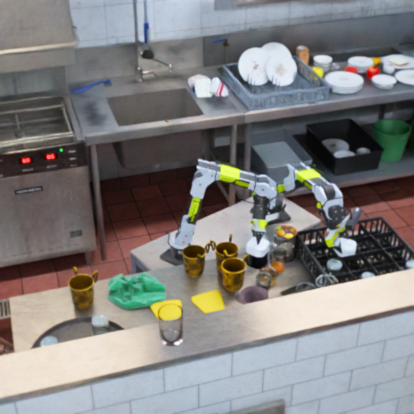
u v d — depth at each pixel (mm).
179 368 1912
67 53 3384
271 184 2762
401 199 4775
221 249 2748
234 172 2711
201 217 4597
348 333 2047
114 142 4086
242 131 4917
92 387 1851
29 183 3709
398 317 2076
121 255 4255
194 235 3085
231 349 1911
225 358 1946
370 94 4108
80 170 3758
